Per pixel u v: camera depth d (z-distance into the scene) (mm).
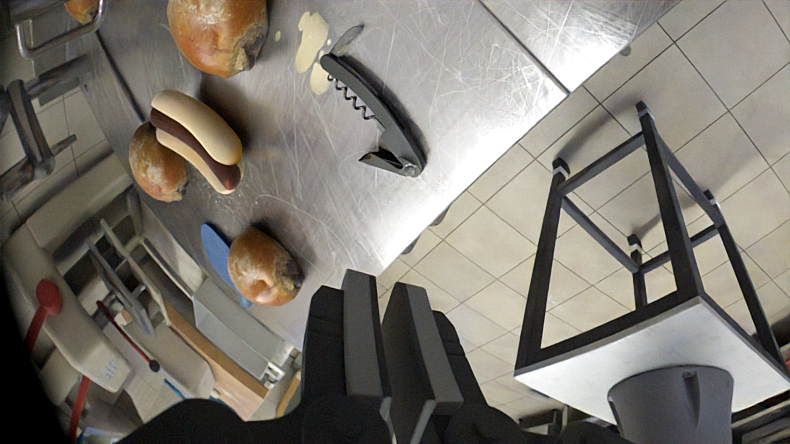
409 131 230
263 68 200
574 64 218
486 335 1666
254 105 211
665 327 468
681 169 1034
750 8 1048
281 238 272
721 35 1081
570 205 1070
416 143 234
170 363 385
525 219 1336
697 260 1472
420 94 220
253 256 237
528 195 1290
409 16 198
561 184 1059
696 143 1234
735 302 1624
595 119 1178
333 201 253
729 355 519
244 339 438
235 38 155
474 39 207
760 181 1317
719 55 1108
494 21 204
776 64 1127
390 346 60
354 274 60
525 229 1357
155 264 493
